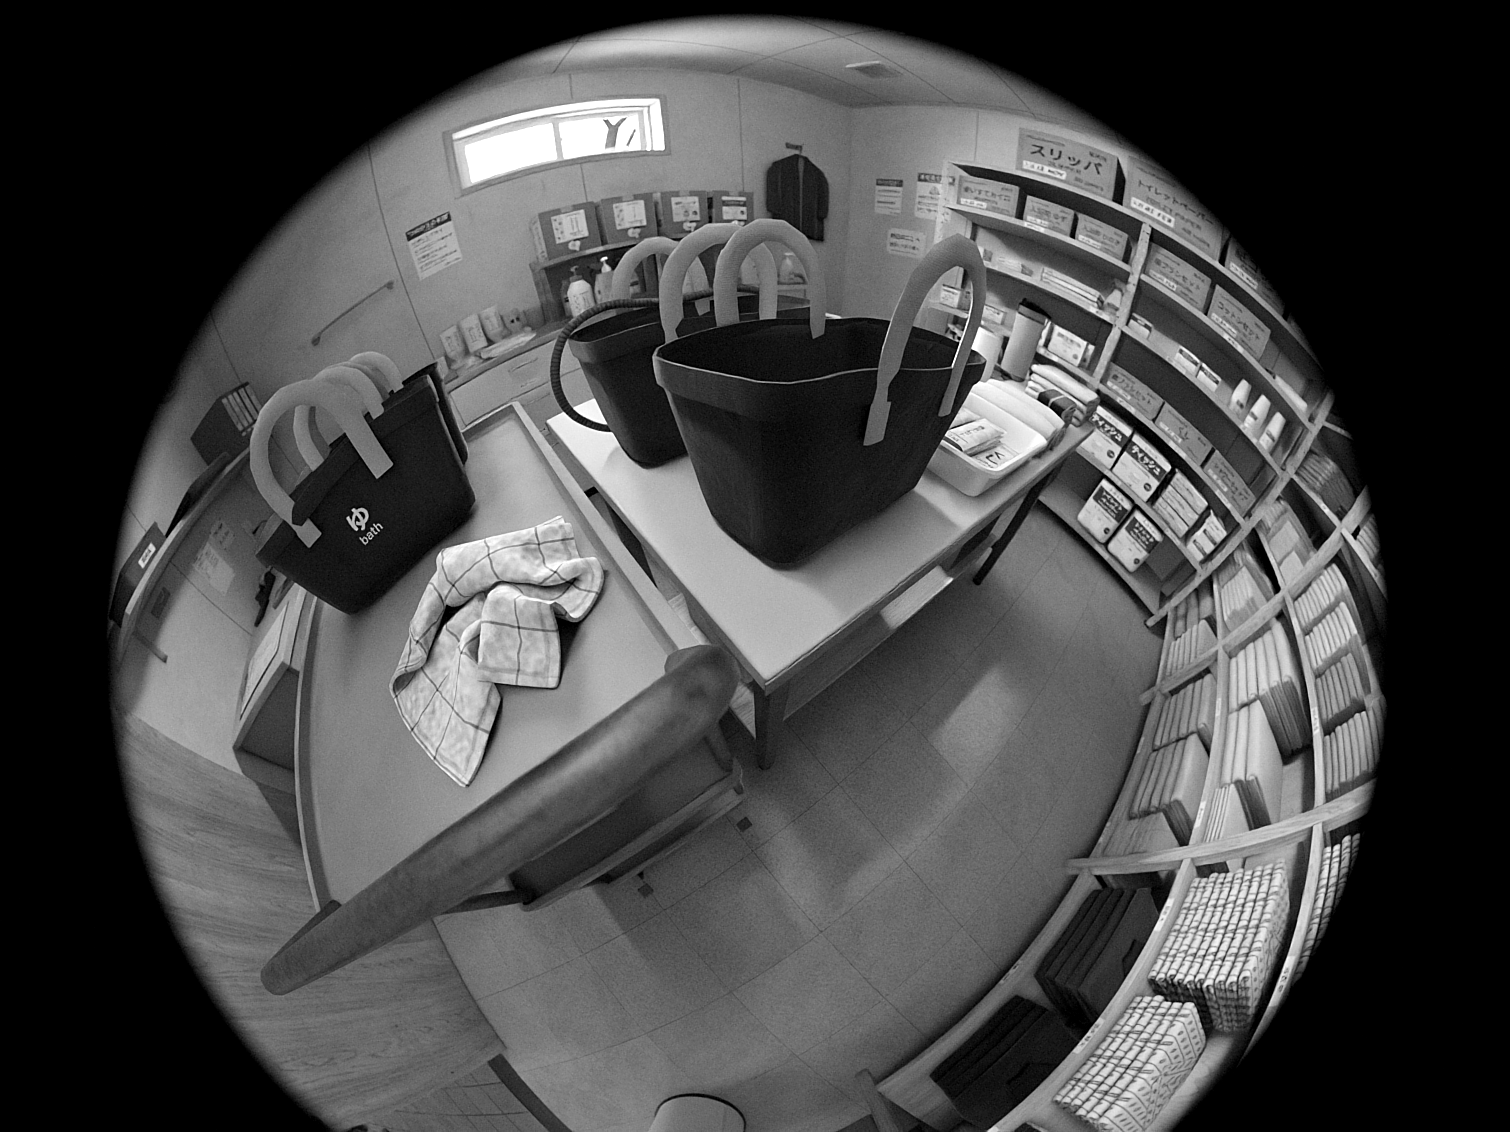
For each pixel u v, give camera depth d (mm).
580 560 245
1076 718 994
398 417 173
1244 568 487
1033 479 388
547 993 649
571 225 627
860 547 310
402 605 268
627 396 283
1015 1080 250
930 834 876
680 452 383
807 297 1719
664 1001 671
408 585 281
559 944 737
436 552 301
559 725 209
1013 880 771
